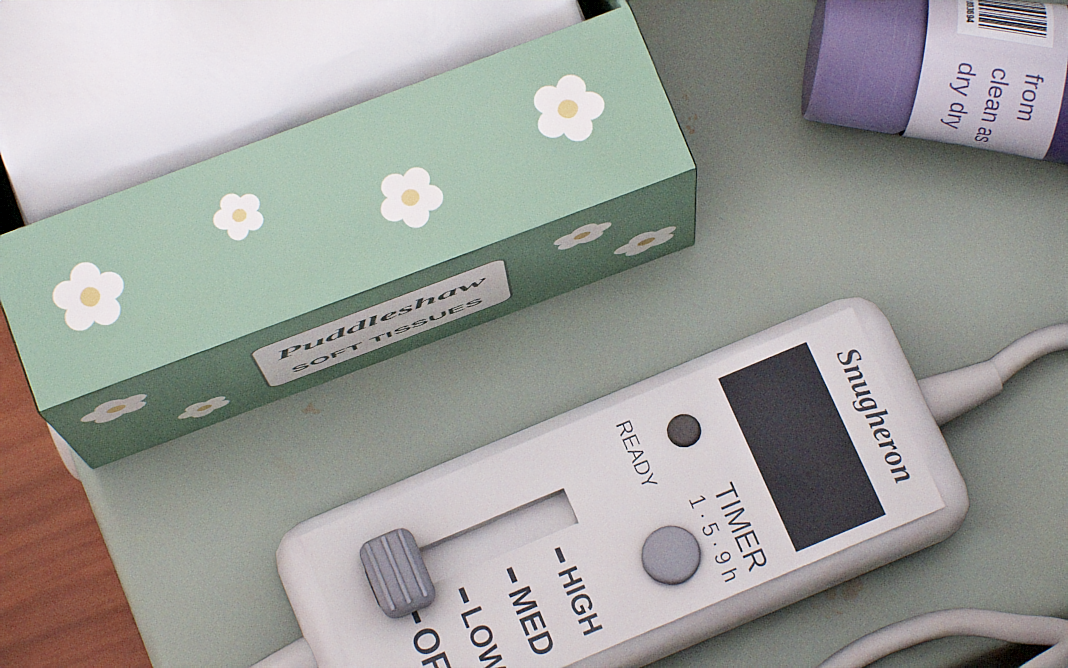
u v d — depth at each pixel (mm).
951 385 697
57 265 666
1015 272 721
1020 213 725
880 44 697
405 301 681
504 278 693
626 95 671
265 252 665
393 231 665
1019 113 700
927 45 696
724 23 740
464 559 690
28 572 1182
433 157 669
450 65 686
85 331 662
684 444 688
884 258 723
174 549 712
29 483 1191
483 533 691
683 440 688
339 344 694
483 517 686
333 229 666
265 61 675
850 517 683
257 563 711
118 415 682
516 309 722
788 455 687
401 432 717
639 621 679
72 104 674
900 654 699
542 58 674
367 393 720
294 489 715
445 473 691
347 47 676
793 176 730
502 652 678
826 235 725
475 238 664
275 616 707
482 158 668
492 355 721
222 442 718
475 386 719
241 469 717
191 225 667
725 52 738
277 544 712
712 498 685
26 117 674
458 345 722
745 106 735
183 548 712
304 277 663
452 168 668
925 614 692
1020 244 723
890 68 697
